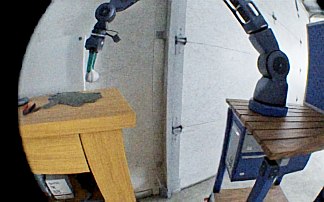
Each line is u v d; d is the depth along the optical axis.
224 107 1.150
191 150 1.085
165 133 0.908
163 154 0.981
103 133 0.331
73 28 0.547
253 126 0.450
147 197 1.043
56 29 0.487
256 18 0.495
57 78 0.511
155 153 0.996
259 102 0.600
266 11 1.203
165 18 0.800
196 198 1.071
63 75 0.527
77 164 0.305
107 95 0.505
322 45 0.543
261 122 0.484
